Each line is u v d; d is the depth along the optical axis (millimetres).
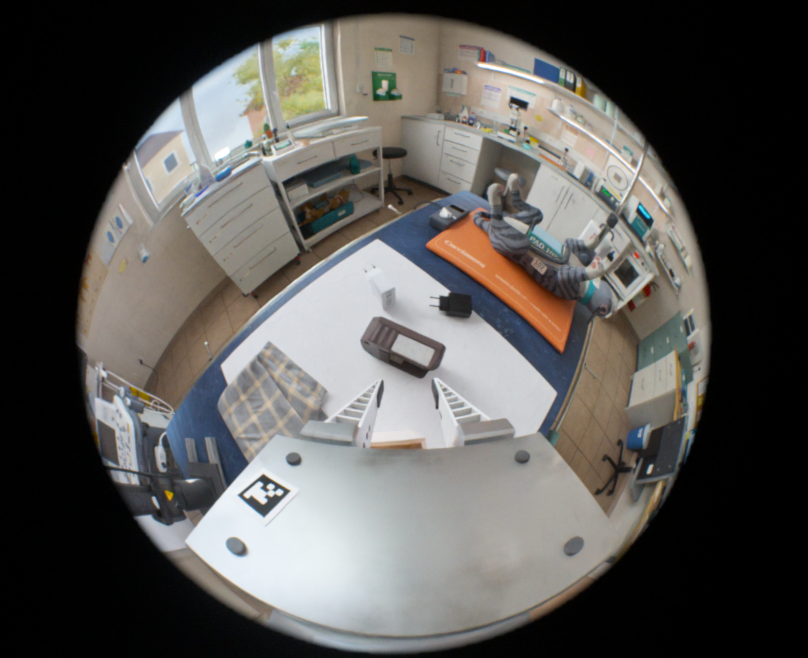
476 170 1346
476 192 1652
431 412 302
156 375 1004
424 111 1292
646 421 566
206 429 269
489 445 63
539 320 355
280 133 830
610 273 935
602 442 793
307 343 351
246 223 849
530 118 749
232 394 277
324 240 1559
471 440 72
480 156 1206
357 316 374
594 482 656
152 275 662
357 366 334
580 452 806
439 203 548
